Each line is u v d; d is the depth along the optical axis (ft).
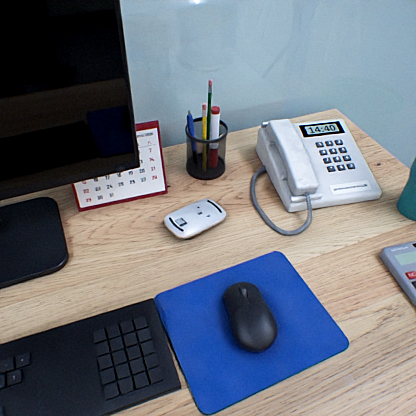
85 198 2.361
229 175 2.655
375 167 2.737
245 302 1.821
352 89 3.451
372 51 3.244
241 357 1.757
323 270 2.114
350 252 2.203
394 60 3.410
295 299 1.970
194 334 1.831
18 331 1.843
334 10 2.802
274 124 2.555
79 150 1.953
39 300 1.960
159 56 2.568
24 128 1.768
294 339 1.820
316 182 2.320
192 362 1.738
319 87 3.286
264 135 2.645
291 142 2.450
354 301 1.982
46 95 1.706
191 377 1.692
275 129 2.526
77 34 1.589
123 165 2.121
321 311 1.925
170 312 1.909
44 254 2.105
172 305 1.936
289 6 2.685
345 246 2.233
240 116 3.169
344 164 2.555
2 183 1.911
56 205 2.368
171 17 2.428
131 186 2.417
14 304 1.943
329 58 3.120
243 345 1.730
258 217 2.383
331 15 2.820
